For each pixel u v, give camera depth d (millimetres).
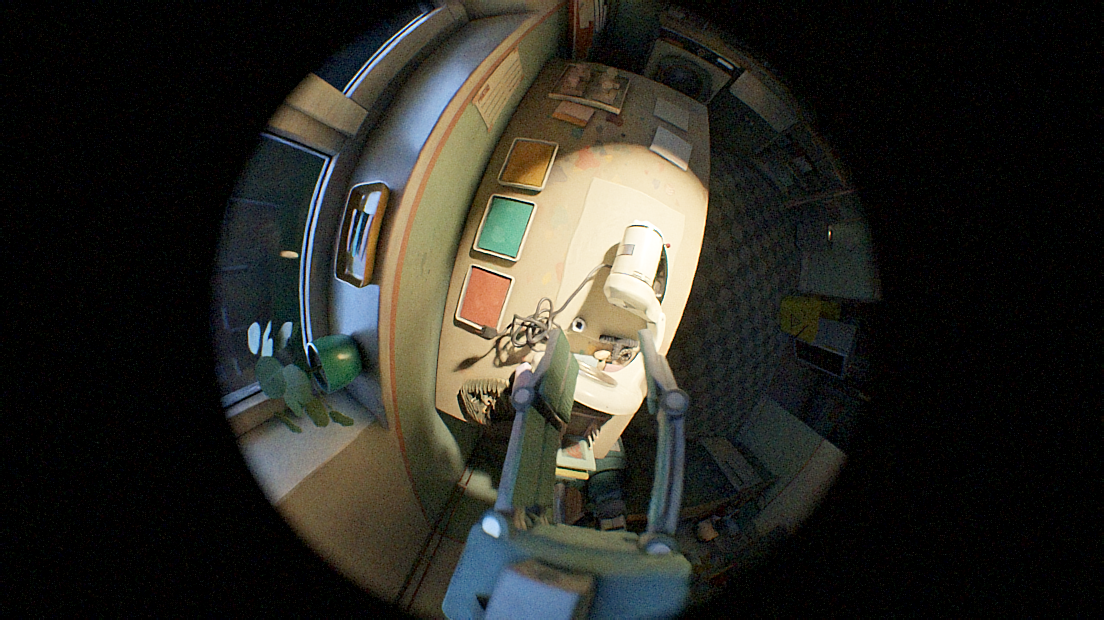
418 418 448
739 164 932
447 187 314
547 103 348
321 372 176
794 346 1123
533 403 120
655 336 399
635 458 1123
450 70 144
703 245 1152
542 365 143
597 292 432
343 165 163
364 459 215
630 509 672
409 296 329
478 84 199
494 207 405
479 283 438
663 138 332
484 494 993
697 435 1435
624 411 249
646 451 1200
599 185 388
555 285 438
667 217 385
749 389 1300
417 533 391
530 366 460
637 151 359
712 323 1244
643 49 499
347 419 160
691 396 1364
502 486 78
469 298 446
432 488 584
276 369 74
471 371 495
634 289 304
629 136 352
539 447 108
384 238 208
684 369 1329
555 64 303
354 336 243
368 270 202
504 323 463
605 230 406
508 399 460
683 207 375
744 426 1335
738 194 1009
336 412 147
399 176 190
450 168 292
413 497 407
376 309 228
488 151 379
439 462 652
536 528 61
